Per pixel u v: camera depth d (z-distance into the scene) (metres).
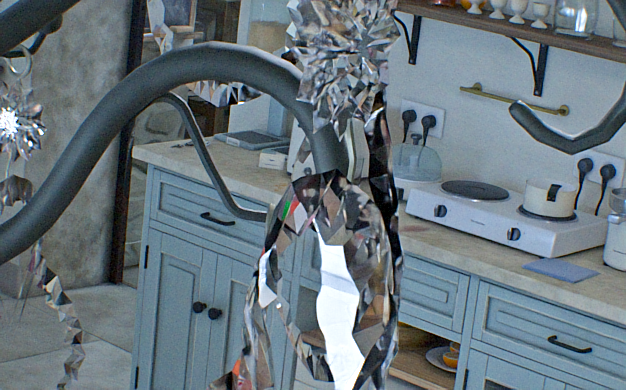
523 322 3.779
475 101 4.396
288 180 4.364
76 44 5.799
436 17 4.203
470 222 3.997
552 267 3.788
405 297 4.021
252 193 4.261
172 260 4.578
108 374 5.253
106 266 6.197
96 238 6.120
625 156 4.096
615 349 3.622
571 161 4.209
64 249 6.006
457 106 4.439
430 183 4.262
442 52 4.452
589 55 4.134
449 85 4.449
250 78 0.365
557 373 3.727
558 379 3.727
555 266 3.801
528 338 3.782
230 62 0.364
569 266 3.813
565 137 0.368
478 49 4.369
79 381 5.158
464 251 3.862
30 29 0.440
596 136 0.367
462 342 3.906
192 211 4.490
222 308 4.449
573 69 4.172
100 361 5.361
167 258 4.591
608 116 0.367
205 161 0.374
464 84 4.415
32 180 5.800
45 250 5.933
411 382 4.068
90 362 5.340
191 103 8.849
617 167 4.105
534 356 3.764
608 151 4.129
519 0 4.104
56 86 5.777
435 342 4.336
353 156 0.243
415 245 3.913
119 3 5.909
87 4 5.790
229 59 0.364
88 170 0.373
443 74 4.459
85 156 0.371
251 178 4.338
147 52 6.233
